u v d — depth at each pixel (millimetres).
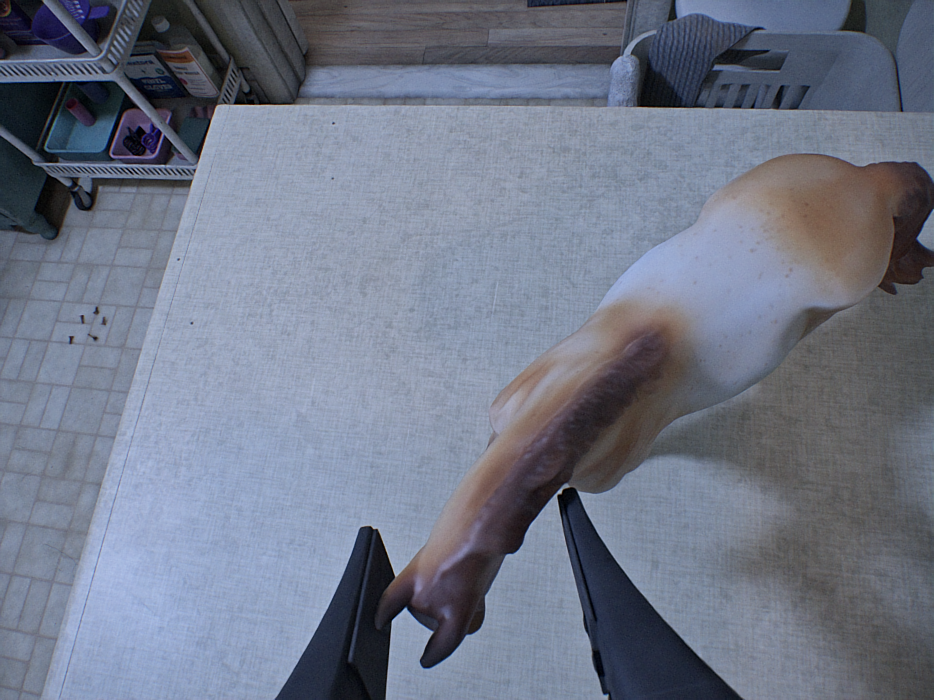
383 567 138
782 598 243
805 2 890
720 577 248
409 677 253
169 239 1475
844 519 249
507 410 176
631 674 91
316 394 300
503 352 293
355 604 119
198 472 295
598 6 1522
